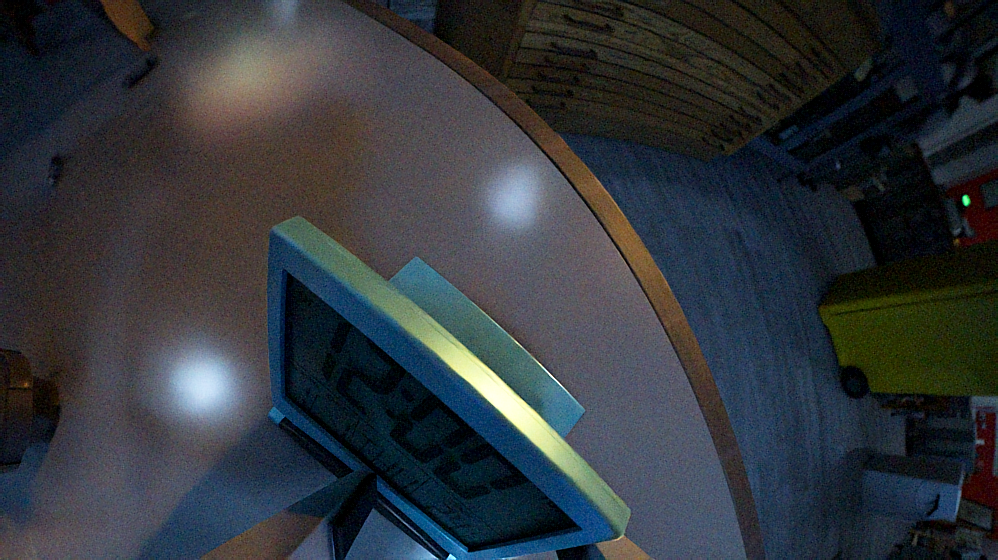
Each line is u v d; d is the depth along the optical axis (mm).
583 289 118
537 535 78
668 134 791
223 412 104
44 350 77
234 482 108
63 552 93
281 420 103
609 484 130
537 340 118
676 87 505
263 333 103
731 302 1069
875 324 844
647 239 981
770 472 1206
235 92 73
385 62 85
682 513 138
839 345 1152
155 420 99
